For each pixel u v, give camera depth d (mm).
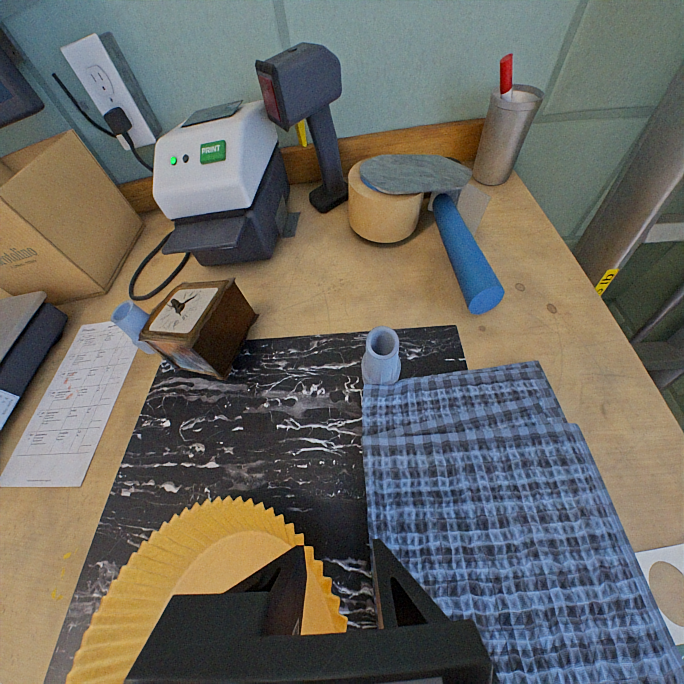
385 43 310
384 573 86
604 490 162
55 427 254
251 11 287
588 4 269
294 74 244
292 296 300
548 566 144
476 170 363
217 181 250
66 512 208
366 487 177
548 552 147
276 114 267
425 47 311
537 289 257
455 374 220
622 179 305
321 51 247
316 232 358
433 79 337
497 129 308
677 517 150
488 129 319
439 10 284
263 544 178
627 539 147
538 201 473
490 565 148
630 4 264
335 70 264
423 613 73
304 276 315
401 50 314
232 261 333
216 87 345
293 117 268
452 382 214
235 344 242
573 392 201
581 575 139
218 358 222
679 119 237
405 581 83
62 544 195
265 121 307
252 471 205
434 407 206
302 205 400
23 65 310
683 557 140
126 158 416
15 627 168
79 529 199
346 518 179
